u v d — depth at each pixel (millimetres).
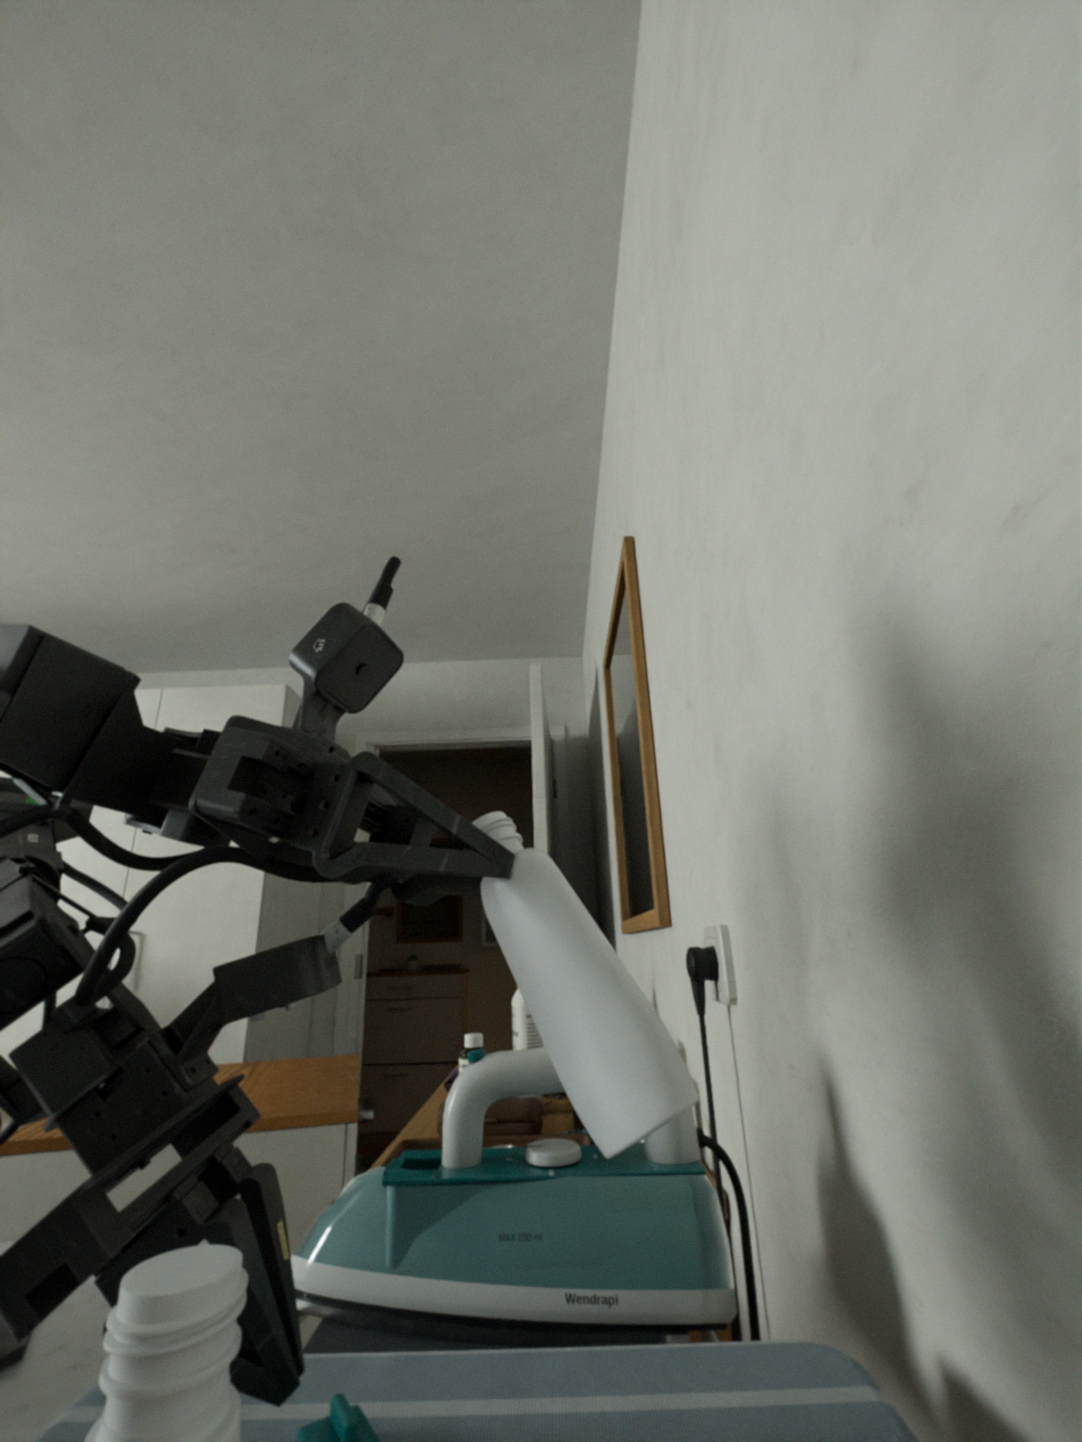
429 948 4295
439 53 1002
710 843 738
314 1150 1175
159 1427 107
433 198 1200
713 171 623
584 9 959
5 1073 275
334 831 256
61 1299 202
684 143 732
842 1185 417
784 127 447
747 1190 635
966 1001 284
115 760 300
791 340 451
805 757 456
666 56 805
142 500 1964
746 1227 402
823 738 425
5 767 291
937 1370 314
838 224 375
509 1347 342
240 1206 255
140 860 299
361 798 272
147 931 2158
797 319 439
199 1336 112
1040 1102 241
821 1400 270
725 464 623
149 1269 123
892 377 325
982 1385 279
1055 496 225
